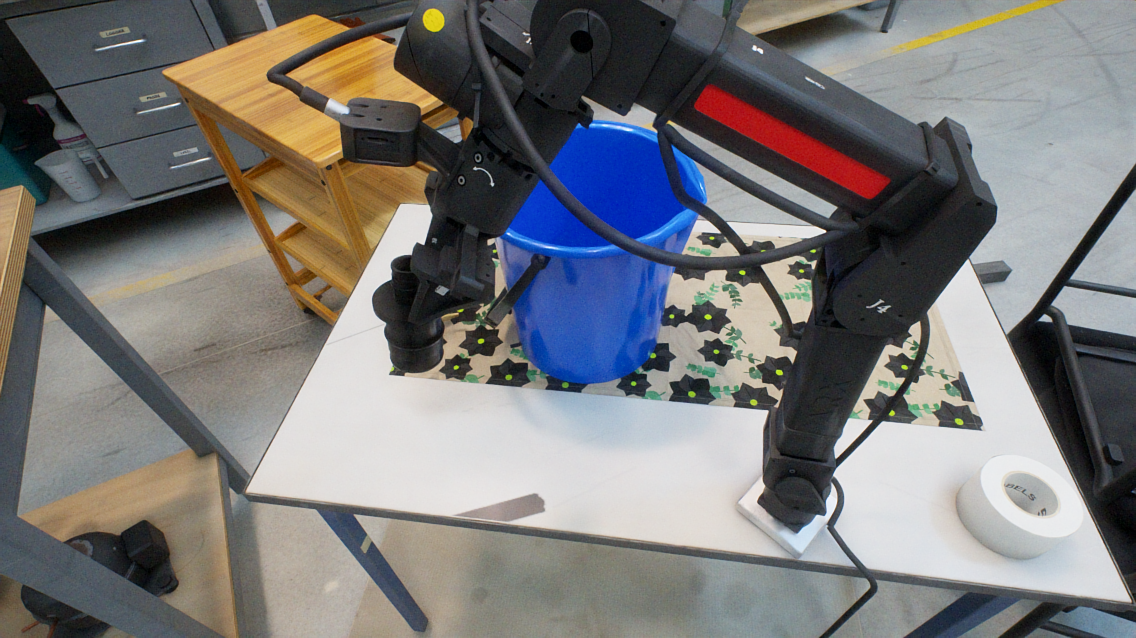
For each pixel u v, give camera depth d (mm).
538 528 690
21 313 913
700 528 681
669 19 298
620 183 828
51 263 974
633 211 847
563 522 692
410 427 788
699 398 800
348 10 2549
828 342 443
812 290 453
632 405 798
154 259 2188
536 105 357
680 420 779
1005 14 3345
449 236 487
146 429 1683
